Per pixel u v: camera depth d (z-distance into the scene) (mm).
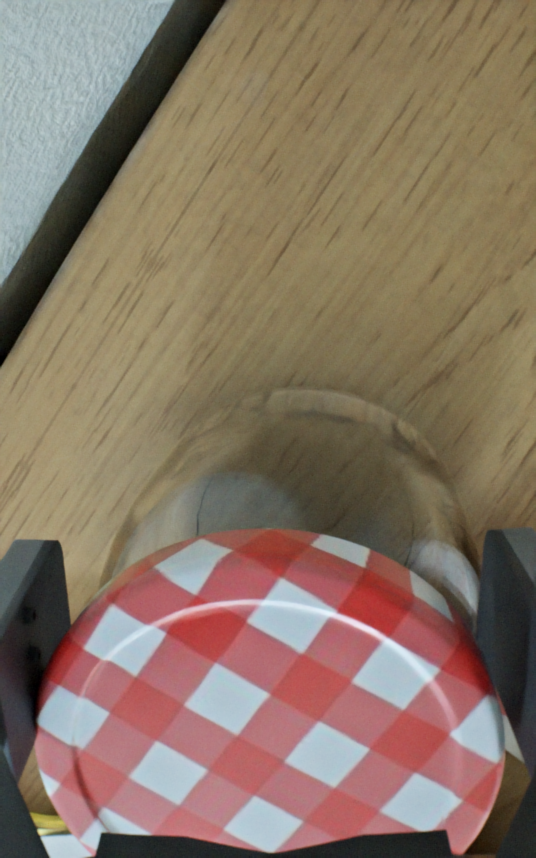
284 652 104
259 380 201
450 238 188
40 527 218
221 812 109
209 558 105
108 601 108
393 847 63
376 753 103
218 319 202
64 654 110
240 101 195
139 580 107
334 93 190
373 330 194
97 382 210
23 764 105
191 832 110
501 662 113
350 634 102
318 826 106
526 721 99
